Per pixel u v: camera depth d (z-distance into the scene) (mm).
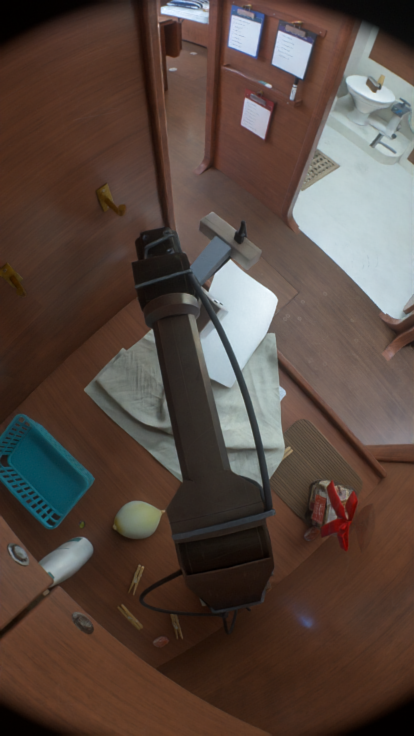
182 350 329
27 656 151
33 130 244
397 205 1856
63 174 328
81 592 622
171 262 346
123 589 627
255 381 709
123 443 687
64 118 258
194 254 1745
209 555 277
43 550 637
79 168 338
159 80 277
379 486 662
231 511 285
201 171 1848
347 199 1843
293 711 255
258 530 287
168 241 400
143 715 167
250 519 278
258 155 1503
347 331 1683
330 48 693
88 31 173
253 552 279
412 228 1825
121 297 696
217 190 1830
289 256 1754
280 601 561
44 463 671
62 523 652
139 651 594
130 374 699
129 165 395
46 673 148
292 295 1712
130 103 297
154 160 419
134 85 275
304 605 492
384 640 280
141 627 599
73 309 590
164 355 328
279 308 1698
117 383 694
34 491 649
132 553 644
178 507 285
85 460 678
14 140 238
